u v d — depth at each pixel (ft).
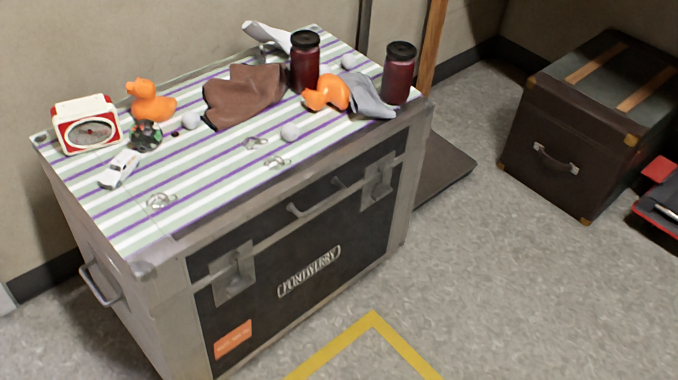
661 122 5.704
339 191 3.750
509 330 5.243
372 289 5.459
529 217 6.278
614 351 5.164
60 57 4.044
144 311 3.399
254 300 4.042
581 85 5.901
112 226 3.216
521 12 7.979
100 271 4.104
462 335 5.172
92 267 4.456
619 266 5.874
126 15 4.205
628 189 6.713
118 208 3.313
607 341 5.233
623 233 6.206
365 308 5.303
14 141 4.171
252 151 3.741
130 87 3.716
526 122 6.189
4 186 4.325
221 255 3.434
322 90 4.004
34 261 4.936
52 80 4.102
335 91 3.990
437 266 5.709
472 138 7.184
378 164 4.166
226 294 3.711
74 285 5.260
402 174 4.566
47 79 4.072
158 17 4.397
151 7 4.307
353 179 4.050
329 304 5.307
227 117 3.949
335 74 4.436
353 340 5.057
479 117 7.504
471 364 4.974
